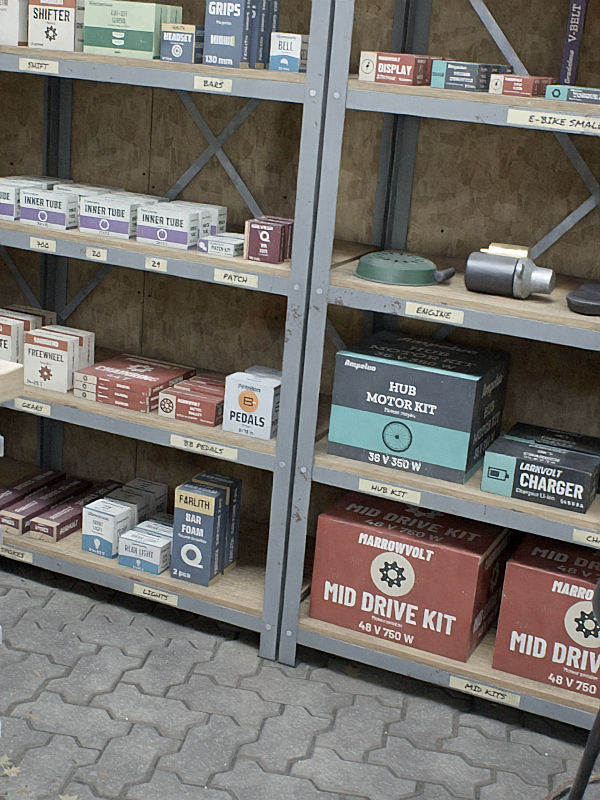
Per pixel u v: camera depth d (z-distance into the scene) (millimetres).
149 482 3008
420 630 2508
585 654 2376
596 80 2512
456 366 2424
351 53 2718
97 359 3058
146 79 2440
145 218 2555
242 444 2549
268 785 2207
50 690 2462
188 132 2935
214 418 2609
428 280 2380
